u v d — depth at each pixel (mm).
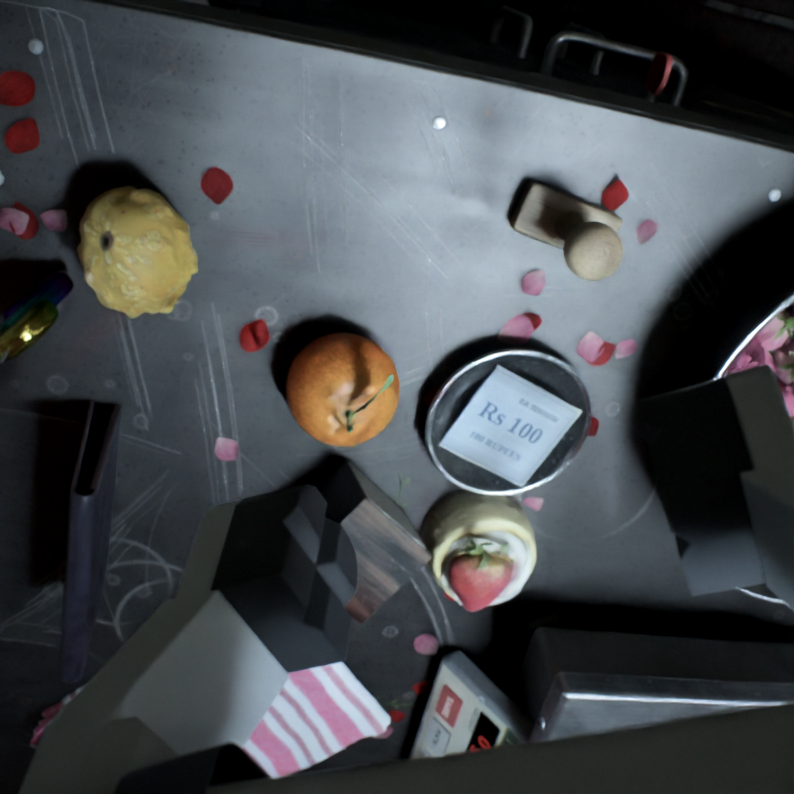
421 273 549
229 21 472
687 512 91
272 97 487
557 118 512
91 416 542
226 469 599
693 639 691
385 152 510
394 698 725
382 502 581
